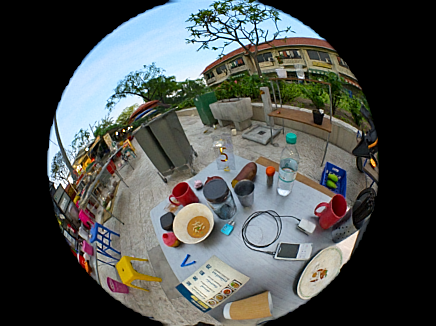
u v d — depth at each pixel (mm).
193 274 218
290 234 230
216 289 161
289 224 257
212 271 220
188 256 279
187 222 378
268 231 274
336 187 511
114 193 1402
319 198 256
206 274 214
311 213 239
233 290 147
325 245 120
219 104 2007
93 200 1732
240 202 372
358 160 357
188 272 228
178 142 1250
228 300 117
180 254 291
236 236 302
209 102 2490
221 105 1978
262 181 438
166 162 1379
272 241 242
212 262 247
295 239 208
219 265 233
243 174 432
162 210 489
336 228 116
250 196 329
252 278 168
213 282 185
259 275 168
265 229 284
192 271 230
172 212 463
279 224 275
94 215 1490
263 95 1437
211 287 170
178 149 1258
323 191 415
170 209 480
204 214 379
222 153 537
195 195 458
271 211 324
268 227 285
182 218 374
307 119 807
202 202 461
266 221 304
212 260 253
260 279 155
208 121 2742
